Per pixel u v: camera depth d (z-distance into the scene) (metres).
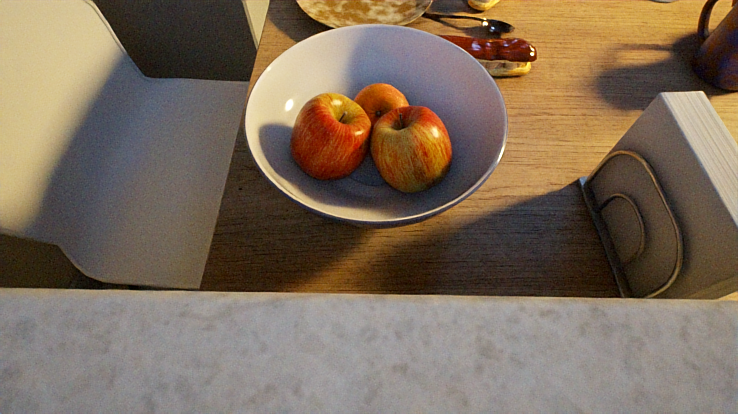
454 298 0.150
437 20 0.564
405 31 0.423
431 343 0.141
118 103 0.773
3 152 0.576
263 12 1.070
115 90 0.768
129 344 0.139
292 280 0.368
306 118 0.350
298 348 0.139
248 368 0.136
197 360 0.137
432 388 0.133
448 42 0.411
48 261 0.944
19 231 0.577
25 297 0.147
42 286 0.928
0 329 0.141
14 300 0.146
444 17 0.558
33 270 0.902
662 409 0.131
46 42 0.641
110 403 0.130
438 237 0.392
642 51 0.537
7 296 0.147
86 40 0.705
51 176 0.647
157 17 0.940
